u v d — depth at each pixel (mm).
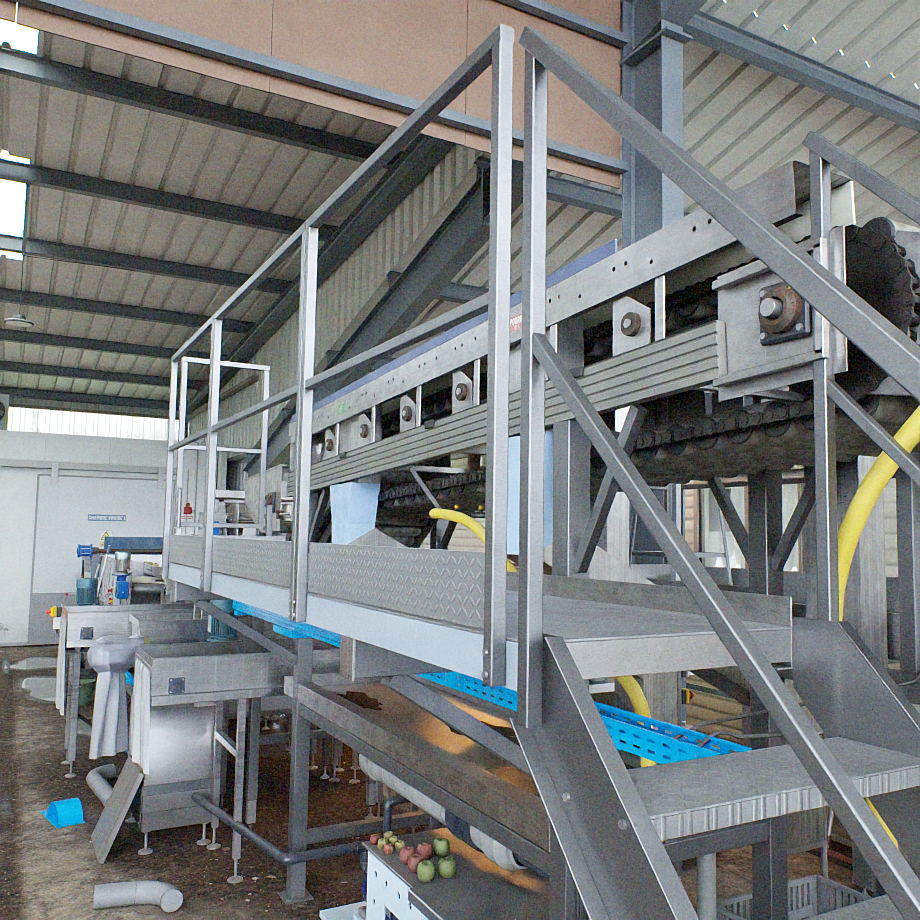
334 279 11523
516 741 3620
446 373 3135
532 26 5430
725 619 946
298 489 2393
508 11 5344
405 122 1859
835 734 1588
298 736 4433
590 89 1223
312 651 4501
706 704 6393
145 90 8105
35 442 13796
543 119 1372
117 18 4083
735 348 1915
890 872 757
